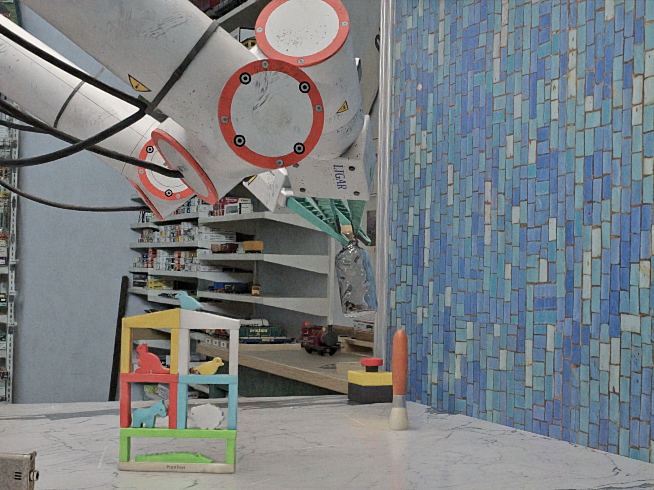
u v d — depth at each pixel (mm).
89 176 5884
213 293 4571
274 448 1557
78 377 5854
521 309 1793
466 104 1968
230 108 807
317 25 941
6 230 5452
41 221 5786
